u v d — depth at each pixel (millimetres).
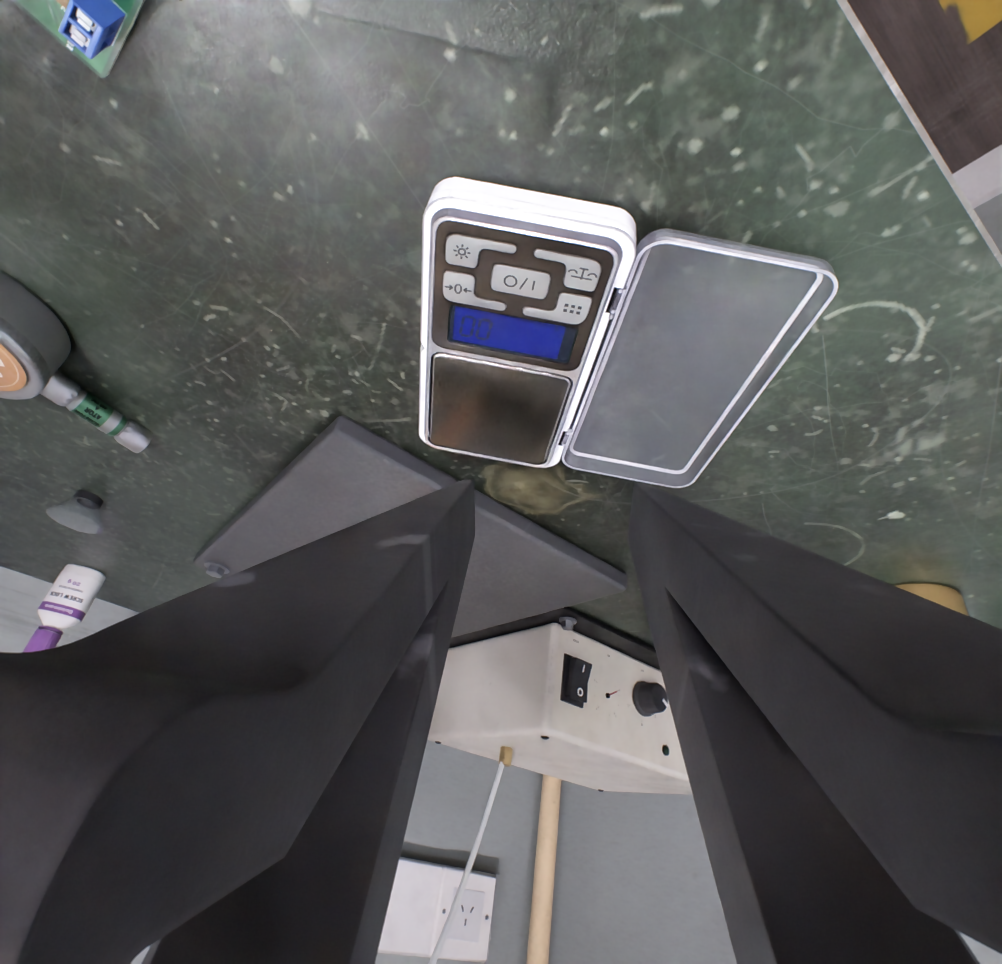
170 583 514
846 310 180
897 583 311
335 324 220
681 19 127
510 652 445
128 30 144
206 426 293
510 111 148
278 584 51
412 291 201
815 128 140
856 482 247
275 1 136
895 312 177
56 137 174
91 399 280
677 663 70
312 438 286
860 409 212
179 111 162
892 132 138
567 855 834
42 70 159
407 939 663
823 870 52
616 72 137
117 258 210
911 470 235
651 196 160
